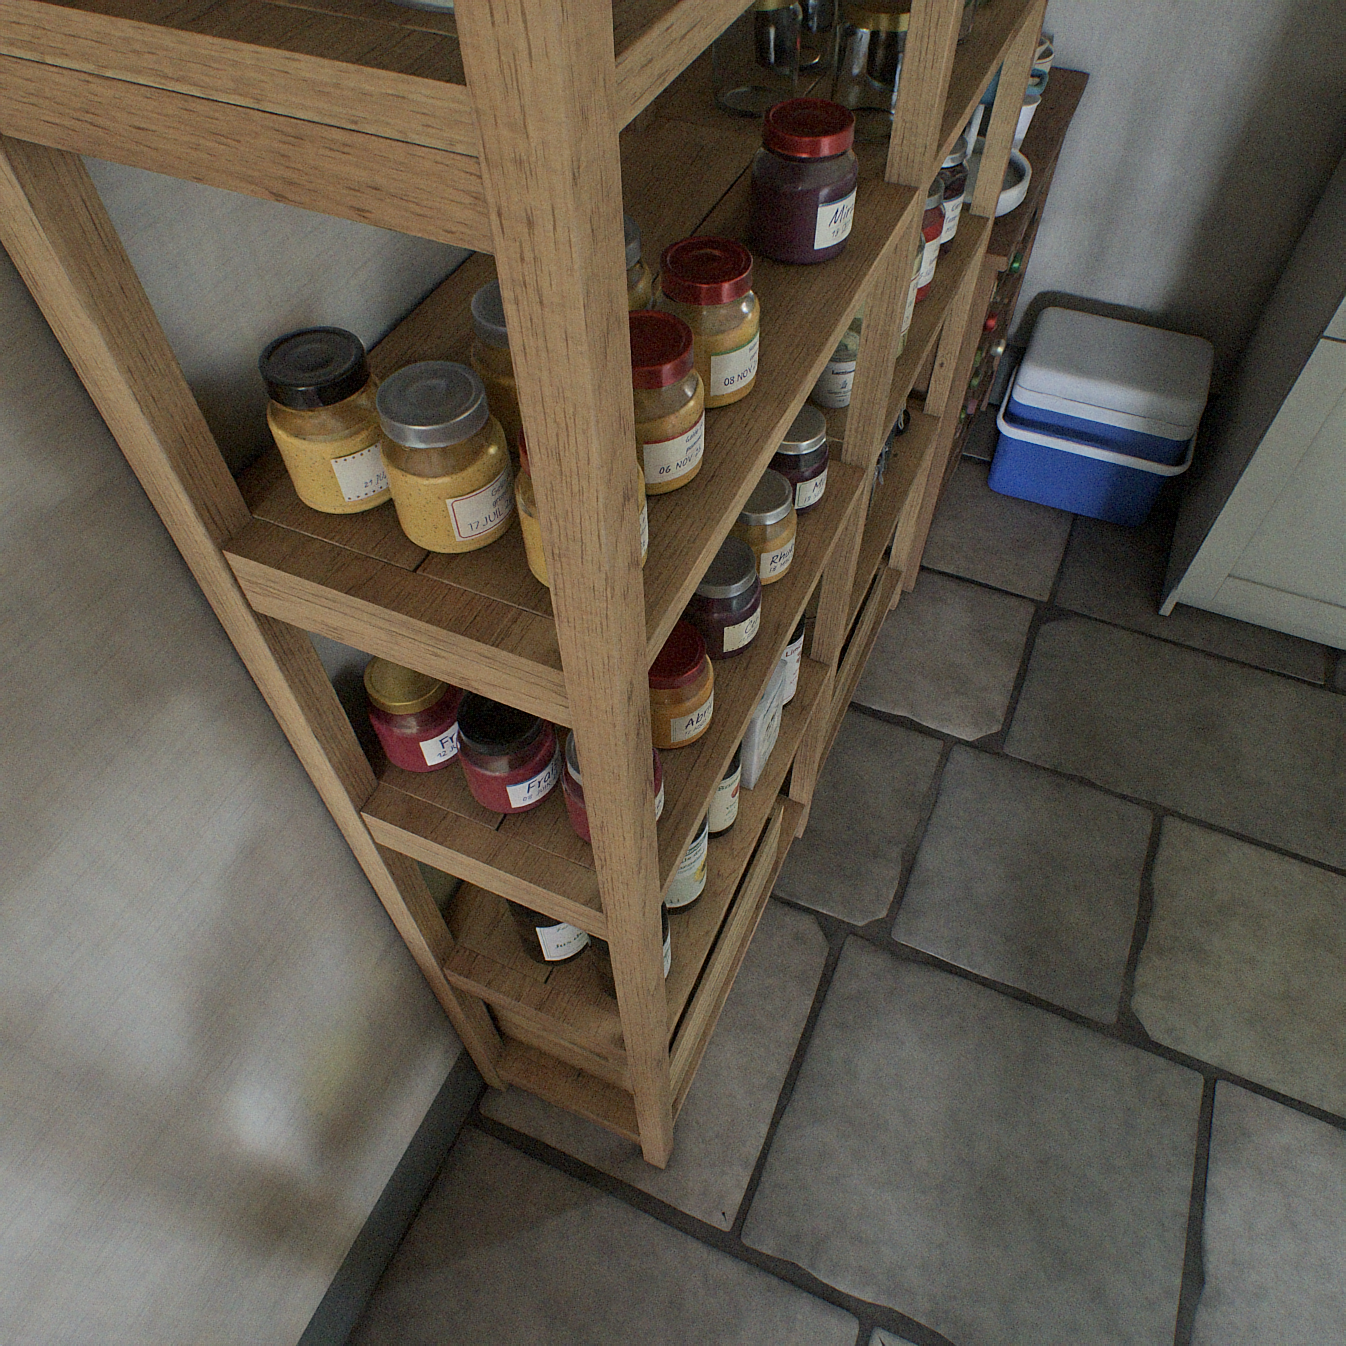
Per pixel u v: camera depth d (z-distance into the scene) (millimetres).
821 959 1628
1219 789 1819
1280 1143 1454
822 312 731
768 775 1258
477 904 1153
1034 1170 1435
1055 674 1982
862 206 824
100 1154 723
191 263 549
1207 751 1870
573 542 436
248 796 749
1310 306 1661
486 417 535
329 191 351
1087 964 1621
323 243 638
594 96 300
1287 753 1866
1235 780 1831
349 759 791
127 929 673
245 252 582
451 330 719
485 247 341
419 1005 1185
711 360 626
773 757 1274
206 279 562
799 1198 1414
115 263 463
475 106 298
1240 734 1893
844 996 1590
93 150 384
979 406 2309
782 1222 1395
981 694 1953
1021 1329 1318
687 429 577
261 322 610
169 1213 831
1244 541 1845
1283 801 1803
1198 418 1993
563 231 318
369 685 790
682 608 578
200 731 677
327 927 923
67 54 354
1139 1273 1356
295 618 612
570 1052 1351
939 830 1772
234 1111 875
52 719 561
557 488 413
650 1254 1373
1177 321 2173
